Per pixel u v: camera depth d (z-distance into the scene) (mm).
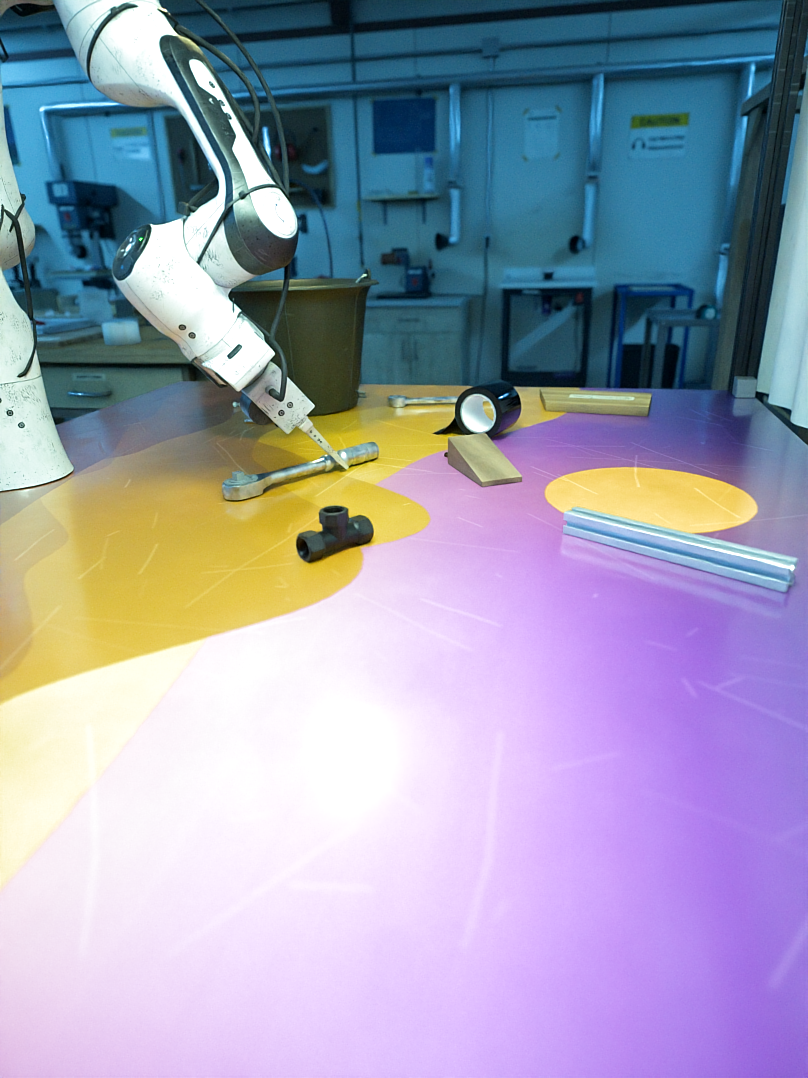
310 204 5172
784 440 1132
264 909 354
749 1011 302
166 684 540
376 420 1330
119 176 5385
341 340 1332
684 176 4684
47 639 607
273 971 324
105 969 327
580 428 1236
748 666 543
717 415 1300
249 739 477
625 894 357
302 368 1320
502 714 495
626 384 4586
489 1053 289
